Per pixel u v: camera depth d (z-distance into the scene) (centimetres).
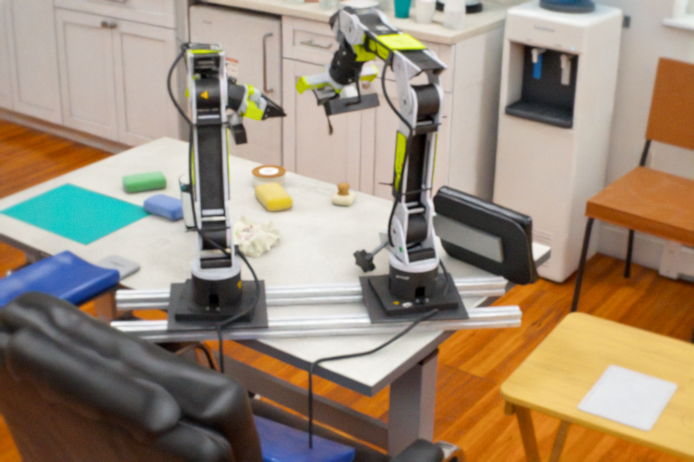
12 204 249.9
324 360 187.1
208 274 191.7
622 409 188.3
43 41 488.5
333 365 186.4
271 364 324.9
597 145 368.7
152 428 136.6
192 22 411.2
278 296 205.4
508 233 208.3
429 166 193.1
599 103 360.7
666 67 347.2
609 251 398.9
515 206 375.1
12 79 512.2
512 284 219.8
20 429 161.9
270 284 214.4
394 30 195.5
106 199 253.2
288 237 235.3
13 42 502.0
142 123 464.8
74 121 492.7
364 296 202.6
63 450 155.2
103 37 460.7
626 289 374.2
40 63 495.3
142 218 243.2
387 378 184.7
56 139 510.7
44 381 147.6
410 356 190.1
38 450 161.8
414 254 196.1
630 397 191.9
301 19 377.2
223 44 405.2
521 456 282.9
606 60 356.4
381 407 304.3
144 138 466.3
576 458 282.0
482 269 221.6
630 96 373.9
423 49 188.1
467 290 210.4
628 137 379.9
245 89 217.6
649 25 360.3
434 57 185.3
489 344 338.0
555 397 192.4
